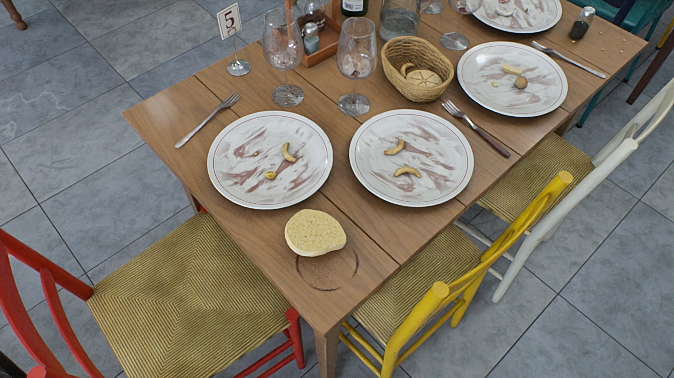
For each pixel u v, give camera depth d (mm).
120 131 2091
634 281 1720
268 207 945
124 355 1094
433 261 1248
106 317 1145
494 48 1243
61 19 2534
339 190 1003
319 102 1150
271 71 1210
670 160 2044
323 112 1131
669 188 1959
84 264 1727
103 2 2625
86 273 1708
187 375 1072
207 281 1210
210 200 984
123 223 1827
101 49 2400
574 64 1242
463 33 1309
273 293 1186
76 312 1624
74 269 1715
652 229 1846
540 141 1100
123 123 2118
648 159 2045
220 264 1232
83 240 1782
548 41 1294
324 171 1003
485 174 1033
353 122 1114
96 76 2288
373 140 1069
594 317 1642
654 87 2303
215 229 1288
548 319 1635
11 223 1820
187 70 2322
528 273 1732
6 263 868
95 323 1604
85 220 1832
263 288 1193
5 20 2521
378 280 888
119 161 1997
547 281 1715
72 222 1826
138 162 1996
